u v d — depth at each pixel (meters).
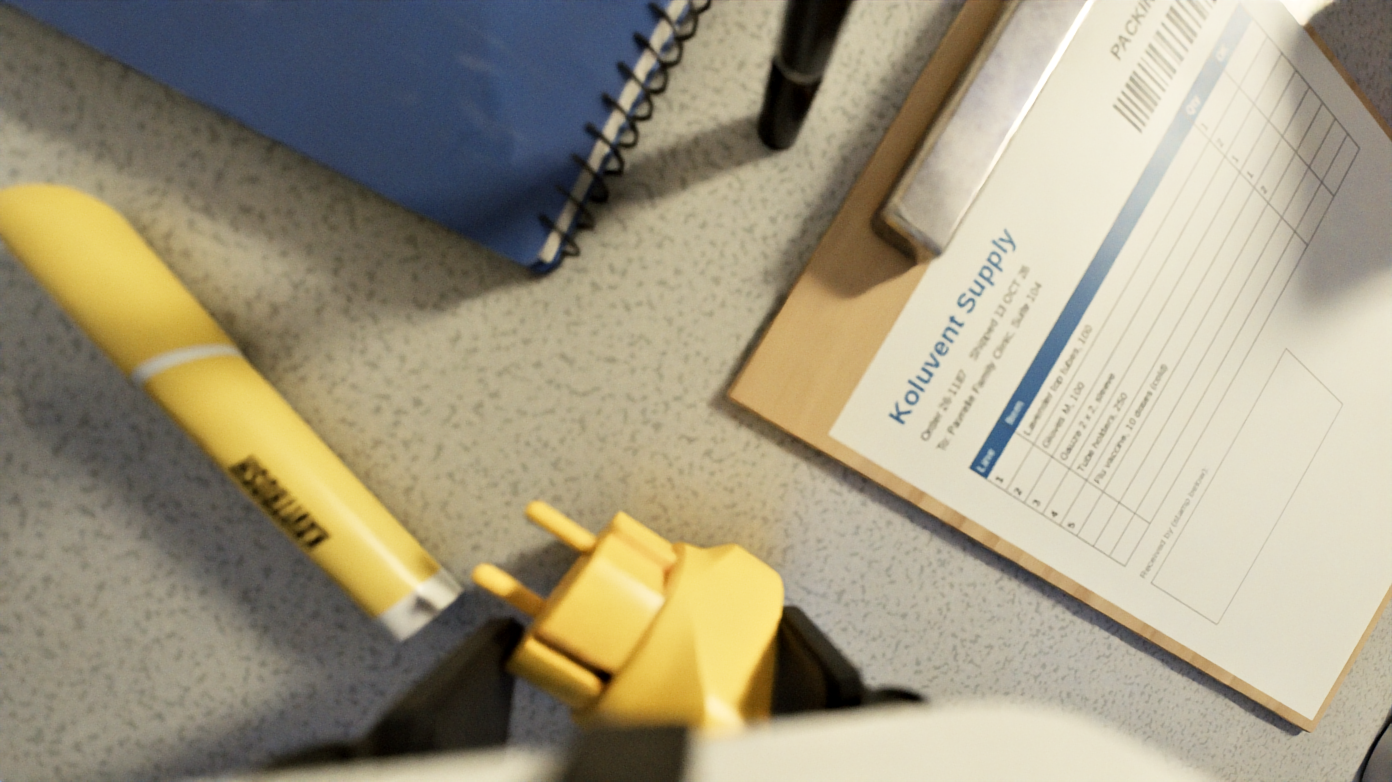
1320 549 0.160
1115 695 0.152
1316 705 0.170
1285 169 0.138
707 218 0.109
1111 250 0.128
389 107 0.084
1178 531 0.145
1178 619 0.149
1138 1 0.121
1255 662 0.159
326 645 0.103
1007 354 0.125
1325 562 0.161
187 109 0.087
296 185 0.092
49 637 0.092
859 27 0.111
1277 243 0.140
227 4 0.078
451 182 0.088
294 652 0.102
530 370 0.105
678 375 0.112
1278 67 0.133
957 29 0.113
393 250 0.097
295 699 0.103
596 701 0.075
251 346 0.094
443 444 0.103
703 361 0.113
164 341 0.079
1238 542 0.151
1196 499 0.145
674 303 0.110
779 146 0.108
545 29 0.088
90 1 0.073
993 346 0.124
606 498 0.112
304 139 0.082
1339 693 0.178
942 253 0.107
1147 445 0.138
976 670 0.139
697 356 0.112
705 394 0.114
